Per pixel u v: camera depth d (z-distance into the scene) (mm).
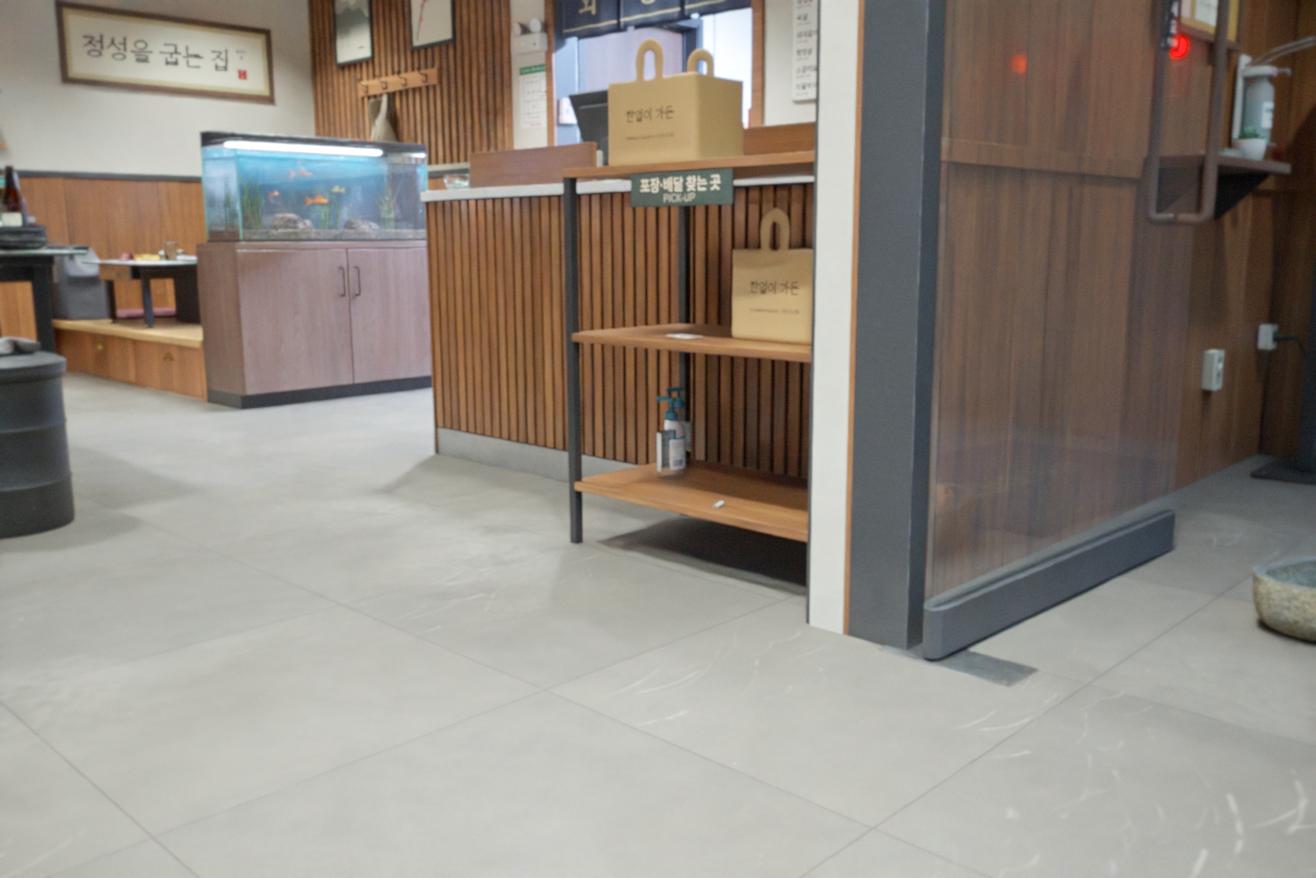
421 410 5044
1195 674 1955
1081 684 1914
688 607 2327
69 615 2300
